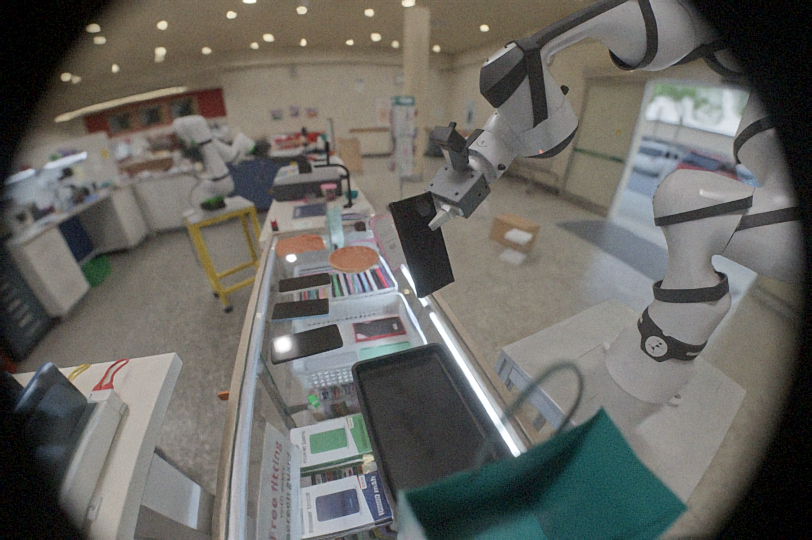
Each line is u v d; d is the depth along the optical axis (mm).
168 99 6078
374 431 397
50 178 1997
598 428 198
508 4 3541
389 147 3696
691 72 2329
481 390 503
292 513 279
